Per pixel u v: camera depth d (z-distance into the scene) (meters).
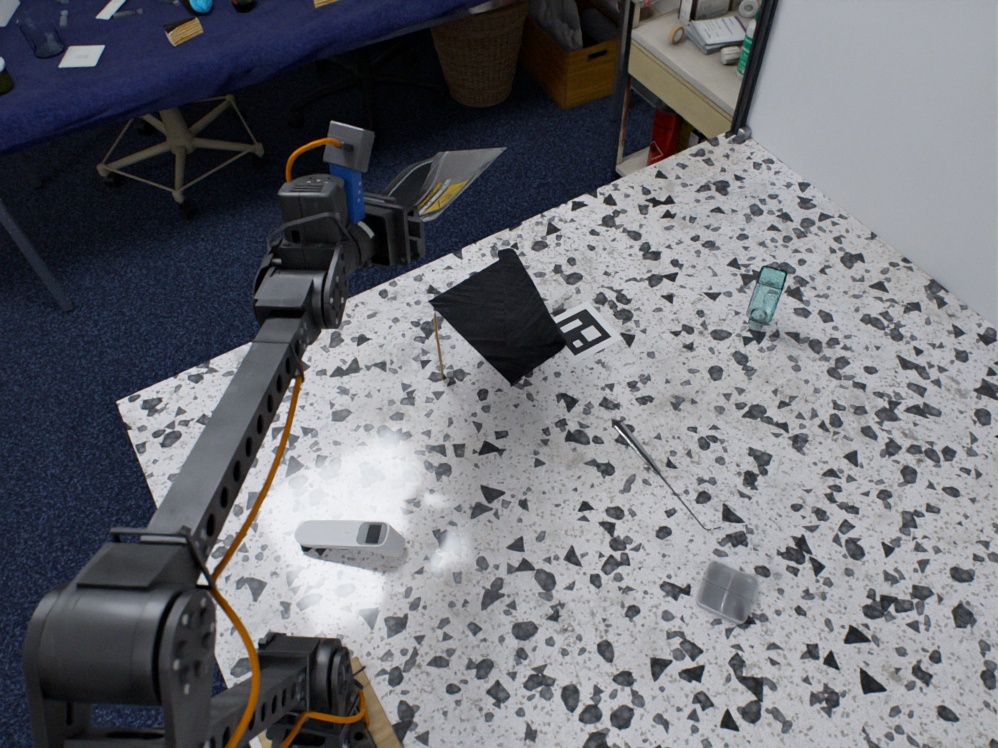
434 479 1.137
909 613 1.007
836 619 1.005
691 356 1.257
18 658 1.813
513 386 1.230
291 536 1.089
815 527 1.080
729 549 1.064
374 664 0.985
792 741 0.922
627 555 1.062
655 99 2.951
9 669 1.799
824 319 1.295
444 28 2.709
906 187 1.309
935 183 1.258
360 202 0.859
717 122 1.964
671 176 1.512
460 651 0.992
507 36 2.754
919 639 0.988
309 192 0.770
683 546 1.068
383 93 3.067
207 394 1.234
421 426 1.190
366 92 2.872
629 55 2.163
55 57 2.104
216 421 0.601
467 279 1.364
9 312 2.440
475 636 1.003
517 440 1.172
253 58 2.111
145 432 1.195
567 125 2.924
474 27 2.672
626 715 0.943
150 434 1.193
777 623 1.004
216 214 2.682
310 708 0.791
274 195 2.732
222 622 1.020
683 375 1.235
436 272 1.377
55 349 2.350
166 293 2.473
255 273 2.515
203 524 0.524
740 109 1.536
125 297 2.466
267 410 0.639
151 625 0.432
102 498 2.052
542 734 0.933
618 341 1.278
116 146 2.911
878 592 1.024
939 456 1.140
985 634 0.990
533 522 1.094
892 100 1.260
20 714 1.741
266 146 2.891
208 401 1.226
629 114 2.955
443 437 1.178
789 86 1.430
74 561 1.951
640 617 1.012
